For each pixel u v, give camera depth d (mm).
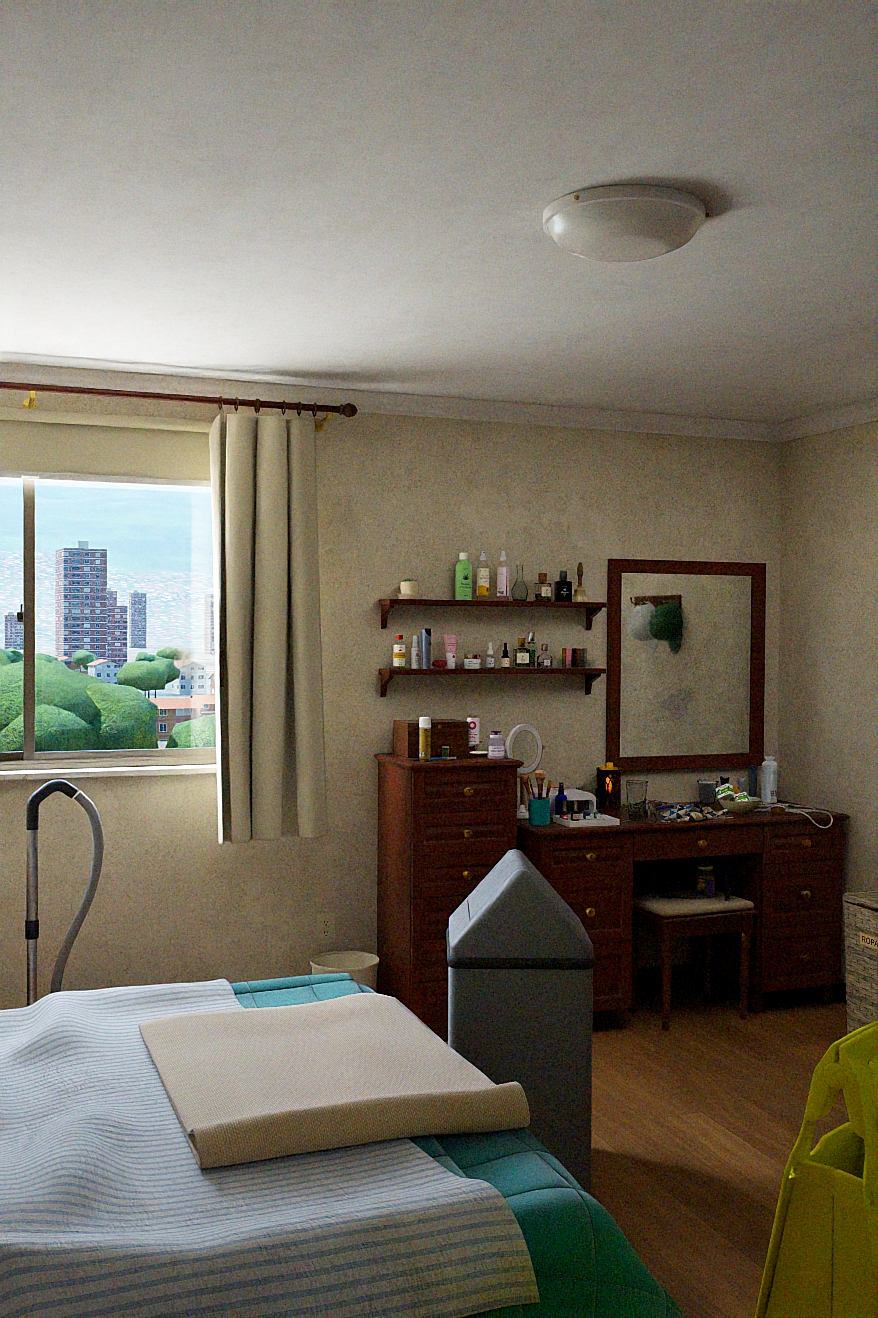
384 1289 1776
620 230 2547
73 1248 1716
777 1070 4198
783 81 2017
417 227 2760
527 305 3412
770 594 5353
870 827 4830
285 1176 2052
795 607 5266
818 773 5125
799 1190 1572
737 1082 4083
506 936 3213
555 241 2674
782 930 4815
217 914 4545
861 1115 1519
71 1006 2869
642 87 2043
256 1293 1721
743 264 3019
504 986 3216
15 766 4334
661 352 3972
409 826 4405
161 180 2482
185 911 4504
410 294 3309
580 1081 3224
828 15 1801
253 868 4588
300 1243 1783
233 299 3372
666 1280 2831
